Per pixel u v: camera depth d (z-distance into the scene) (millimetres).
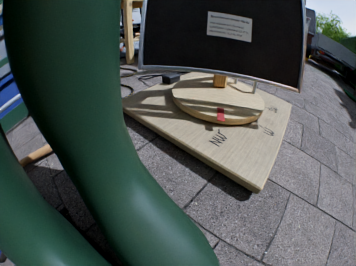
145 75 719
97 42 75
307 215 213
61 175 279
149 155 339
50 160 306
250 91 475
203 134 342
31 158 270
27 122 438
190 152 319
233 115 358
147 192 148
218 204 254
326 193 240
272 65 295
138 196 139
